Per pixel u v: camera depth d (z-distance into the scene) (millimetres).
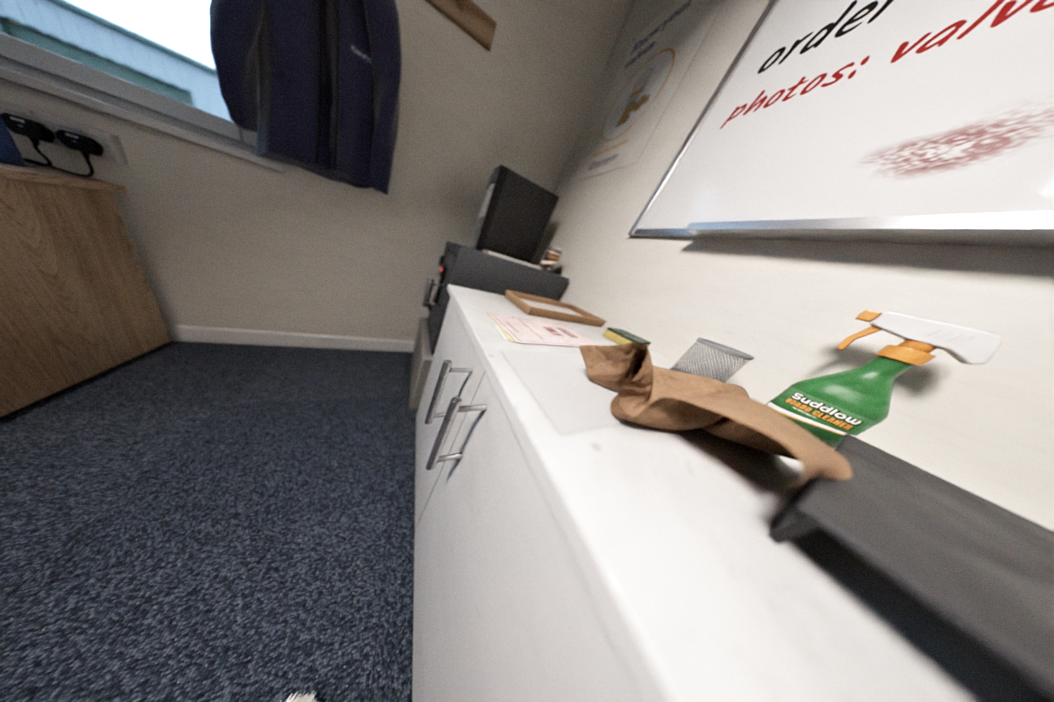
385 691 365
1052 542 148
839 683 83
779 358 381
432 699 267
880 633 103
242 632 377
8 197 484
